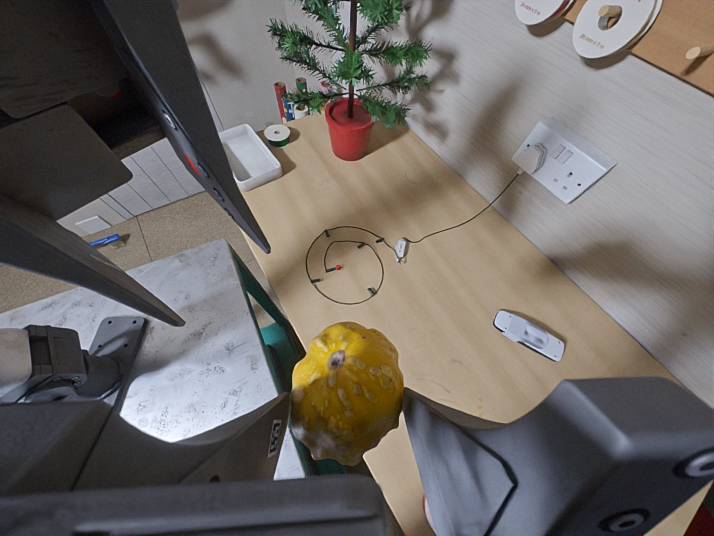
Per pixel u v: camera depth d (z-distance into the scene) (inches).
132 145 5.14
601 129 16.76
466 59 21.94
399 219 24.74
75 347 12.59
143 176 51.17
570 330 20.82
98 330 16.74
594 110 16.62
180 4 36.35
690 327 17.70
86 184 4.76
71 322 17.21
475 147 25.20
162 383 15.97
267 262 21.58
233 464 2.89
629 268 19.09
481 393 18.13
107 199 50.76
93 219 51.76
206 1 37.52
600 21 13.27
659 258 17.36
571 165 17.77
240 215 4.99
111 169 4.91
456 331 20.07
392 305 20.66
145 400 15.50
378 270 22.02
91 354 16.07
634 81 14.61
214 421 15.27
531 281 22.66
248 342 17.47
